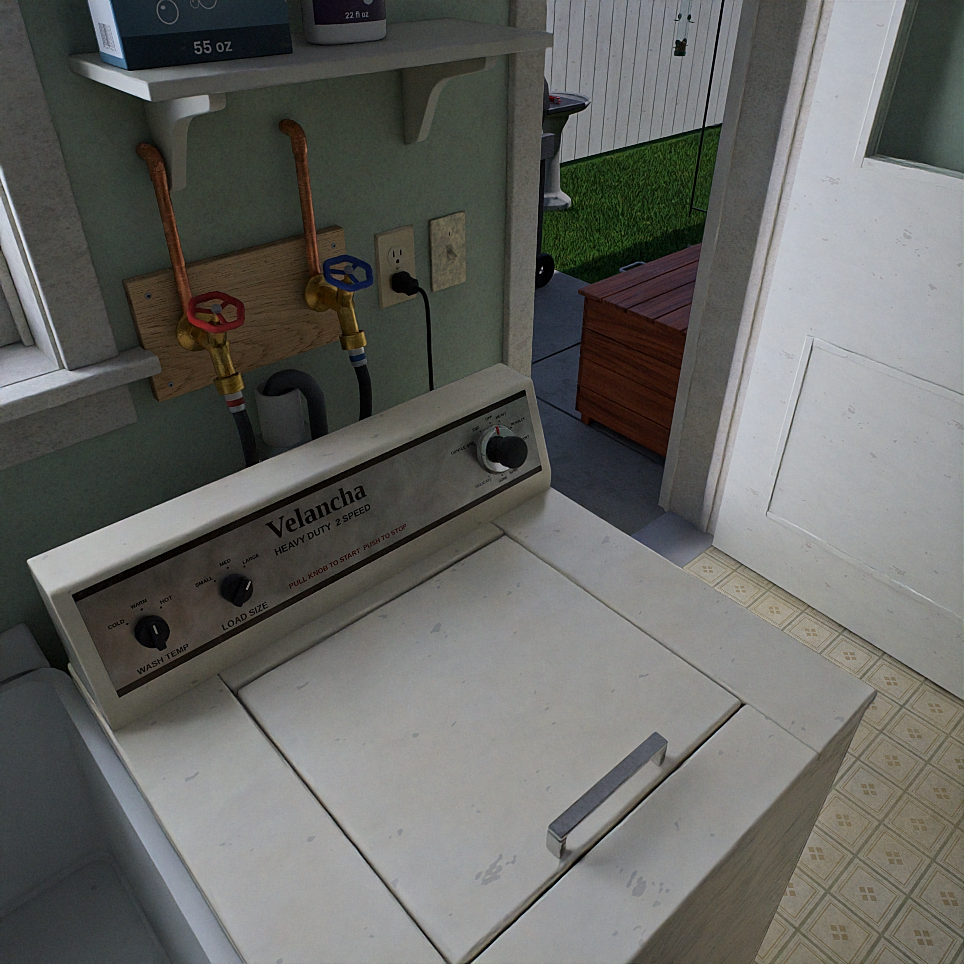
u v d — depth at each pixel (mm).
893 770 1878
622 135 6372
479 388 1140
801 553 2254
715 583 2390
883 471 1964
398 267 1201
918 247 1705
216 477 1157
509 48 921
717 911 876
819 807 1043
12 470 956
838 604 2221
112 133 867
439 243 1234
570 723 880
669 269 2971
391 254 1182
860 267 1819
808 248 1898
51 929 1060
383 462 1024
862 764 1891
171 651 886
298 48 846
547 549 1117
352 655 958
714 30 6551
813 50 1768
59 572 825
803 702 906
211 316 991
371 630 991
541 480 1208
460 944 693
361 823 784
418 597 1038
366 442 1025
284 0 790
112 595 838
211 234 991
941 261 1680
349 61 799
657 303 2719
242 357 1076
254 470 974
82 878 1116
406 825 782
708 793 813
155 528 884
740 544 2421
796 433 2118
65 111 829
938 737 1953
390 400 1320
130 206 913
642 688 920
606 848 765
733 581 2397
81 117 841
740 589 2370
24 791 1028
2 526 978
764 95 1888
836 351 1936
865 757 1906
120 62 736
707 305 2239
